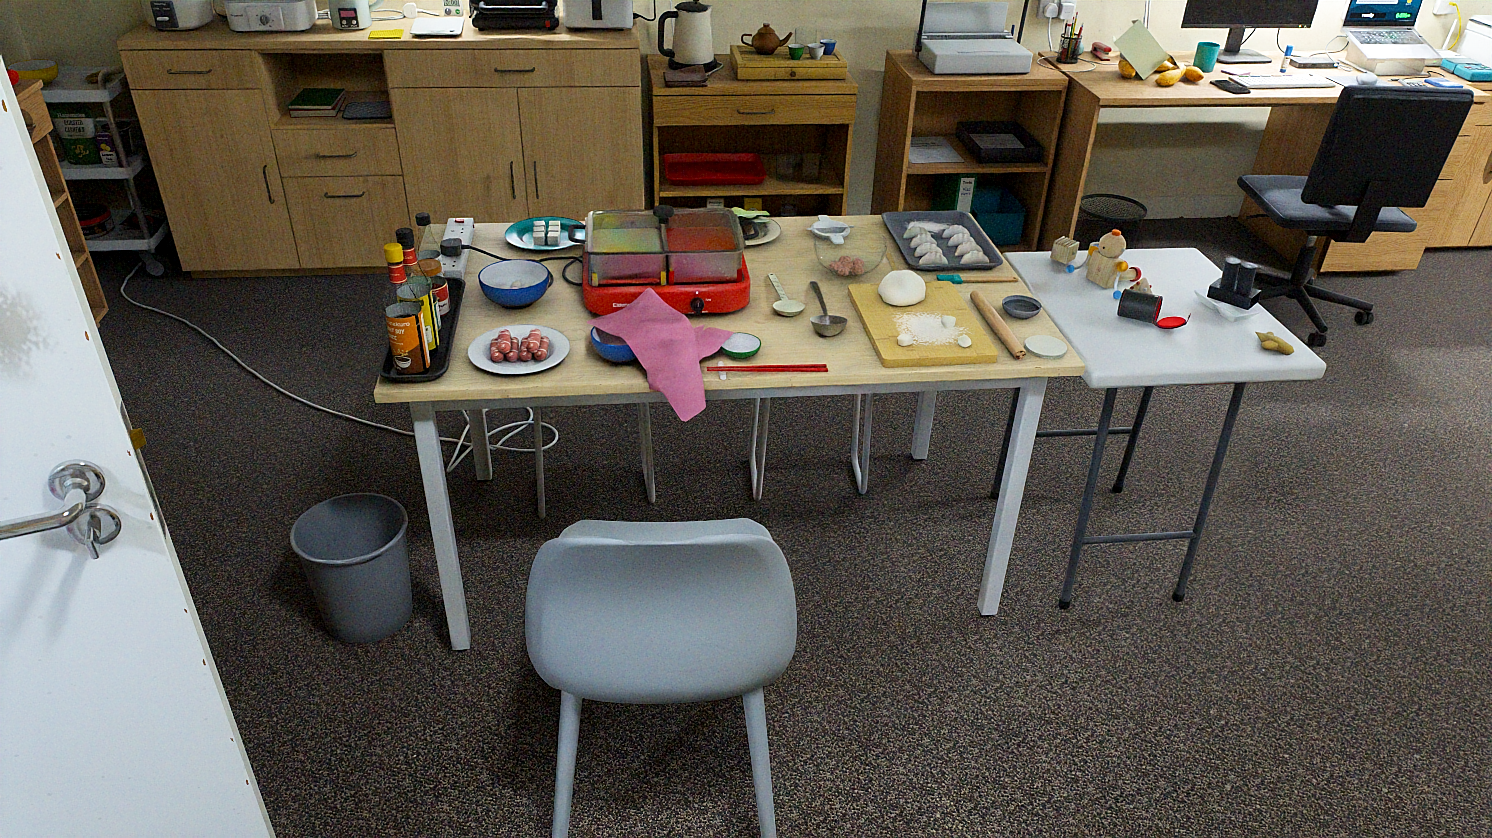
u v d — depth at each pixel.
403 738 2.255
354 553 2.579
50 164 3.358
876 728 2.313
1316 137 4.219
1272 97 3.803
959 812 2.140
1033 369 2.153
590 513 2.905
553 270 2.460
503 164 3.850
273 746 2.228
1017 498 2.405
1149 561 2.803
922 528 2.891
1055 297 2.462
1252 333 2.341
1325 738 2.324
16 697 1.218
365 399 3.350
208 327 3.705
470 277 2.418
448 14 3.858
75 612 1.193
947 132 4.409
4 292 0.995
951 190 4.248
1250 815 2.154
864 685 2.415
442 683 2.385
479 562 2.726
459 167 3.837
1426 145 3.384
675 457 3.135
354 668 2.415
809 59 3.901
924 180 4.515
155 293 3.905
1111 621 2.610
